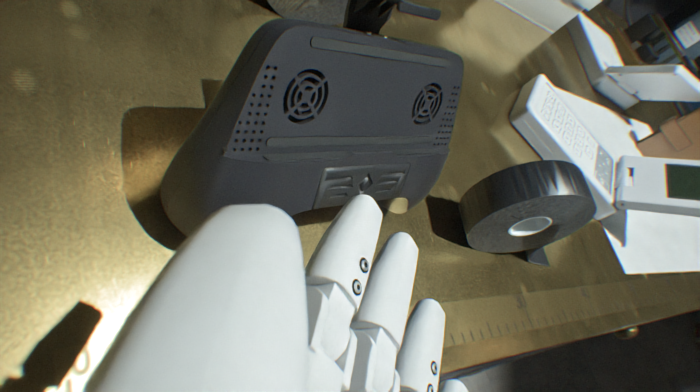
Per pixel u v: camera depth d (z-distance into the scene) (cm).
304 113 22.2
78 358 19.2
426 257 34.1
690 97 70.4
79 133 23.3
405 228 34.2
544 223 36.1
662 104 96.3
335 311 10.8
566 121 54.8
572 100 66.3
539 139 51.3
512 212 33.3
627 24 111.2
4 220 19.8
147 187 24.1
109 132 24.2
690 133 69.5
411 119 27.0
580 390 204.0
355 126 24.4
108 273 21.2
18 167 21.0
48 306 19.4
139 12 28.8
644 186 52.4
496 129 49.2
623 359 235.9
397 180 27.0
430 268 33.8
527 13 69.4
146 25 28.7
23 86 22.7
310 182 22.7
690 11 119.3
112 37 26.9
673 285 58.2
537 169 32.8
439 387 15.1
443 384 15.1
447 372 30.6
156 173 24.8
